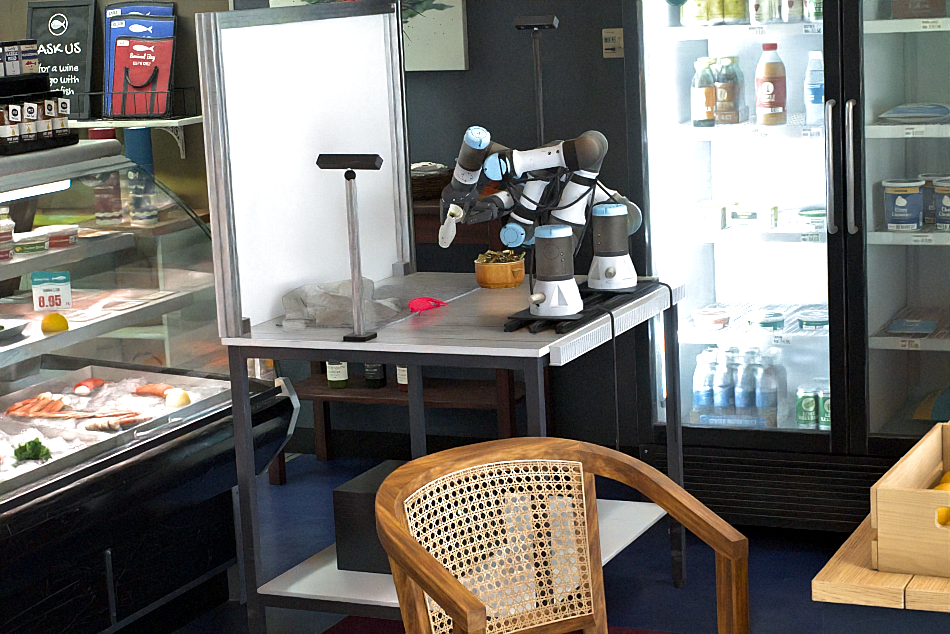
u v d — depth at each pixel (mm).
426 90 6675
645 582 5473
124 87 7009
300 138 5070
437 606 4644
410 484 3243
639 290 4980
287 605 4821
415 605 3213
